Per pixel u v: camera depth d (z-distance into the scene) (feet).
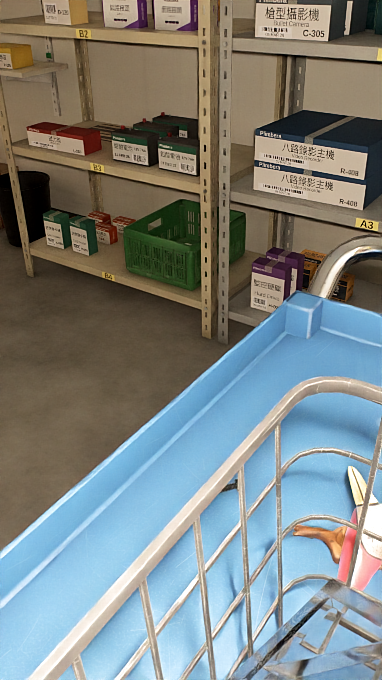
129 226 7.155
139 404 5.932
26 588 1.121
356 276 7.237
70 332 7.067
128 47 7.596
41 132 7.141
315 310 1.780
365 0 5.205
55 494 4.972
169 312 7.413
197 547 0.673
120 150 6.638
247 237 7.873
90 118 8.376
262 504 1.280
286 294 6.380
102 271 7.438
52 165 9.320
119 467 1.295
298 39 4.973
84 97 8.222
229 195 5.877
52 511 1.148
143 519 1.252
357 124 5.662
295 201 5.585
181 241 8.034
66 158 6.915
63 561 1.169
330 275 1.883
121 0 5.801
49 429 5.646
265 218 7.590
